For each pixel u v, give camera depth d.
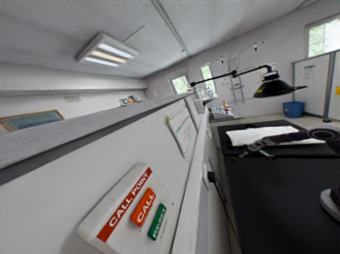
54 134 0.093
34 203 0.084
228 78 2.478
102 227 0.092
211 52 2.345
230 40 2.136
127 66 1.976
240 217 0.427
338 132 0.289
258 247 0.341
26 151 0.078
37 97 1.338
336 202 0.348
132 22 1.000
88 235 0.086
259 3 1.257
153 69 2.601
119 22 0.959
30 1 0.631
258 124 1.124
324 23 1.686
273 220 0.392
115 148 0.157
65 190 0.101
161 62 2.278
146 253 0.121
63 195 0.099
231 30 1.736
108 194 0.124
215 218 0.532
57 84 1.363
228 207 0.933
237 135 0.912
